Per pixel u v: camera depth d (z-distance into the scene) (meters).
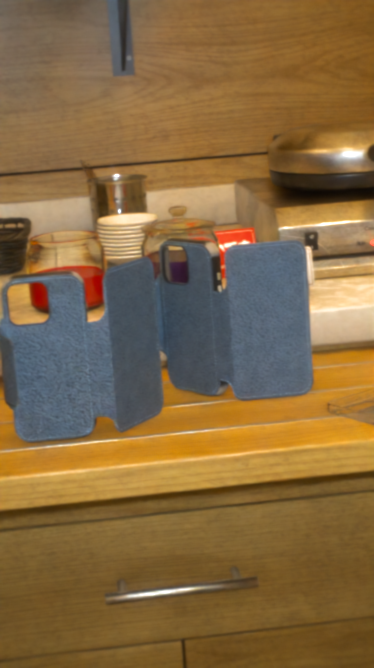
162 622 1.616
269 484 1.596
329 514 1.613
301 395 1.397
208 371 1.407
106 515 1.580
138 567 1.598
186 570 1.606
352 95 2.143
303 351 1.386
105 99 2.100
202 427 1.316
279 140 1.879
